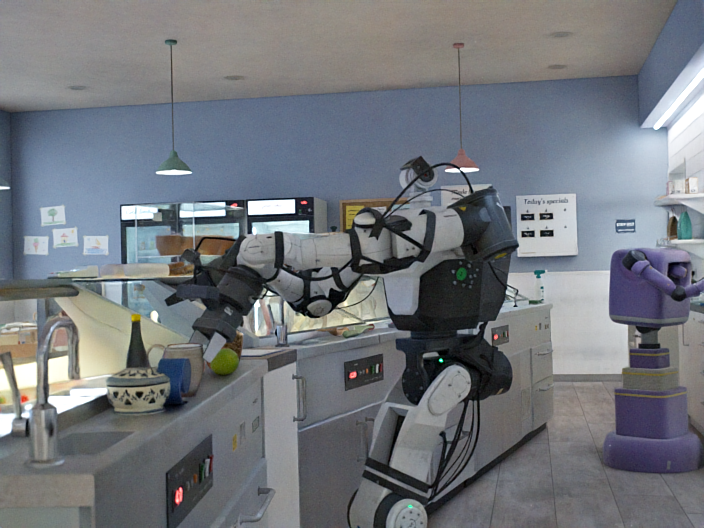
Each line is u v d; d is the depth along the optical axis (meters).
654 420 5.593
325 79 9.932
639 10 7.578
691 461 5.537
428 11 7.457
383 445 2.362
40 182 11.306
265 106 10.816
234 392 2.259
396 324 2.412
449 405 2.310
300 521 3.247
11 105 10.946
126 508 1.400
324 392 3.483
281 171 10.773
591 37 8.419
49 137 11.292
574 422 7.427
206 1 7.041
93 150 11.188
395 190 10.534
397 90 10.544
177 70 9.333
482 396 2.433
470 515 4.656
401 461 2.277
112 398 1.735
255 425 2.674
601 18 7.791
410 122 10.513
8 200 11.297
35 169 11.319
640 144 10.067
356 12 7.435
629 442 5.603
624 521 4.476
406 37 8.257
